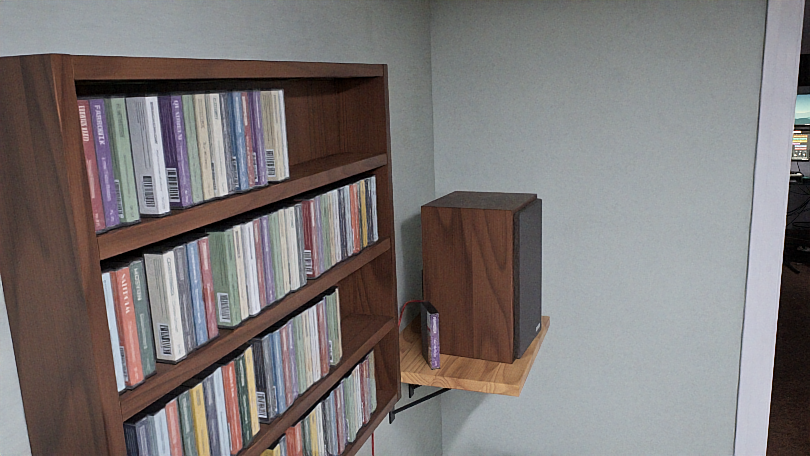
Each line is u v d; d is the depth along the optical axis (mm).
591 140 1472
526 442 1682
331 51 1081
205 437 675
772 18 1293
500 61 1502
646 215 1466
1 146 513
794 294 5611
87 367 533
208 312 676
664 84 1398
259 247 759
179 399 637
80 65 504
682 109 1396
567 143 1491
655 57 1392
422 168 1527
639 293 1508
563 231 1536
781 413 3688
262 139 750
